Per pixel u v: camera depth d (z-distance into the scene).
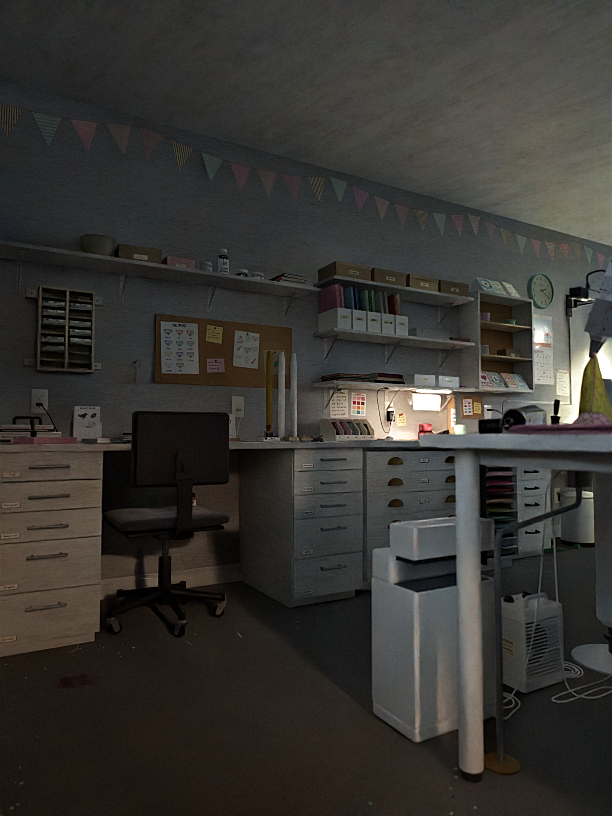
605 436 0.991
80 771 1.356
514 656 1.780
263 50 2.449
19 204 2.669
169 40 2.387
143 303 2.936
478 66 2.554
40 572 2.075
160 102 2.835
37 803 1.239
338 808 1.223
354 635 2.273
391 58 2.500
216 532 3.076
